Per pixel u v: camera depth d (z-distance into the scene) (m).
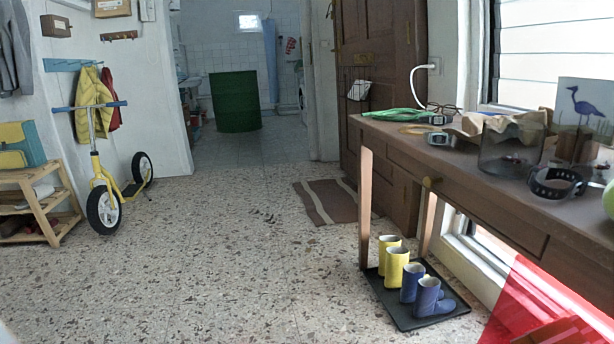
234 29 4.940
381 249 0.971
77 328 0.746
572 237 0.243
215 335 0.773
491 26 0.795
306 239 1.320
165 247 1.253
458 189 0.467
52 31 1.234
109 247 1.230
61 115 1.393
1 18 0.994
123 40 1.814
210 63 4.966
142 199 1.770
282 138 3.244
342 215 1.521
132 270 1.075
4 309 0.772
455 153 0.494
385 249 0.963
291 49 4.698
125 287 0.969
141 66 1.897
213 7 4.679
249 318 0.849
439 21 0.926
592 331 0.406
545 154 0.460
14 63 1.097
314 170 2.224
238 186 1.965
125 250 1.214
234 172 2.237
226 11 4.747
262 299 0.939
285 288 0.996
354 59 1.630
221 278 1.051
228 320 0.838
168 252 1.215
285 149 2.813
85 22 1.658
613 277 0.218
